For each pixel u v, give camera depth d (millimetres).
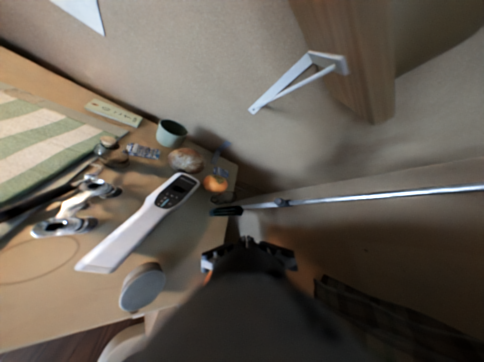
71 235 162
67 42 202
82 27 183
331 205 554
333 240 483
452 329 193
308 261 506
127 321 581
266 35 172
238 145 408
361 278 384
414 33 84
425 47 90
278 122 306
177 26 173
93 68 234
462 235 305
